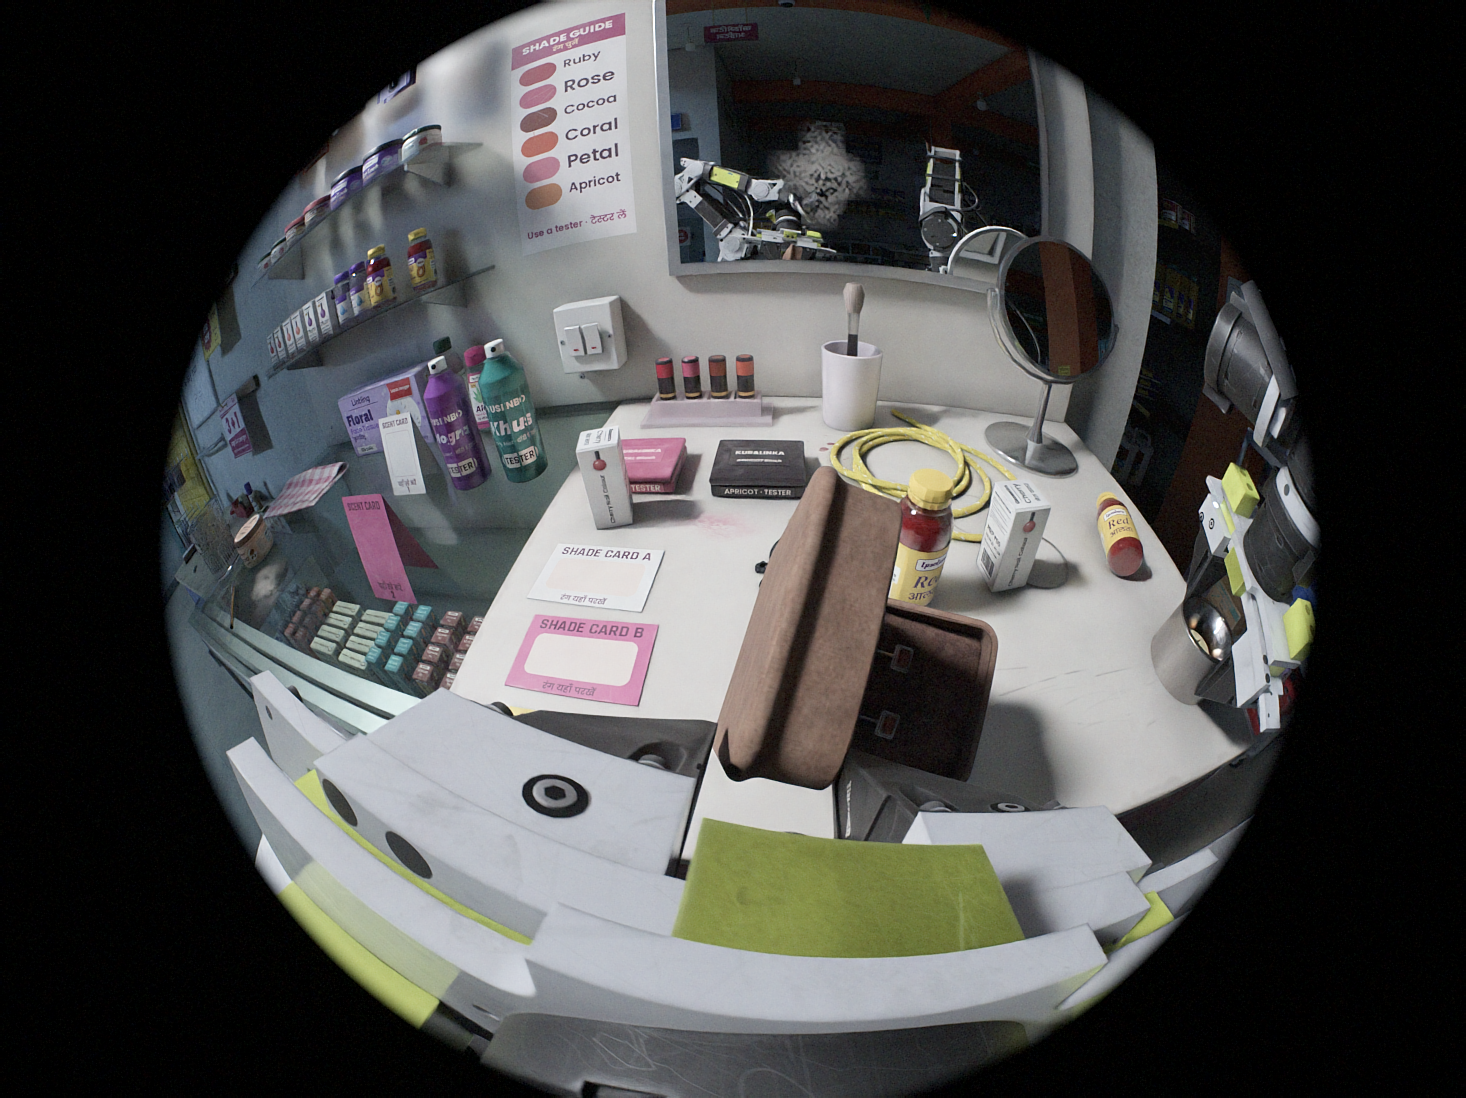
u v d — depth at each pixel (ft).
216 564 1.054
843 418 1.536
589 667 0.880
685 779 0.188
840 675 0.312
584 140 1.115
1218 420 3.560
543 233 1.382
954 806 0.210
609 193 1.282
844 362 1.398
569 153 1.150
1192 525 4.466
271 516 1.507
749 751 0.286
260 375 1.762
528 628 0.958
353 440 1.778
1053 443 1.464
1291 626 0.309
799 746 0.294
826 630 0.322
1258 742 1.964
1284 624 0.335
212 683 3.457
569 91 0.943
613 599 1.019
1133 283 1.203
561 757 0.180
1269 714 0.307
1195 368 4.047
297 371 1.793
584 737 0.226
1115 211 1.003
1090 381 1.591
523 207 1.295
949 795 0.236
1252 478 3.111
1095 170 0.904
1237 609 3.011
